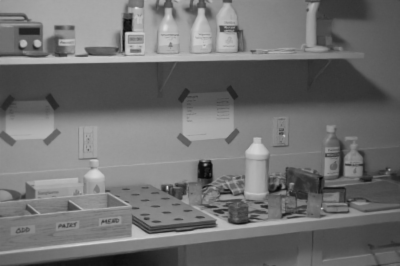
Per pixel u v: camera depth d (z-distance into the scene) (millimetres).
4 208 2709
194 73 3382
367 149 3744
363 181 3497
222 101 3446
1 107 3087
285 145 3589
